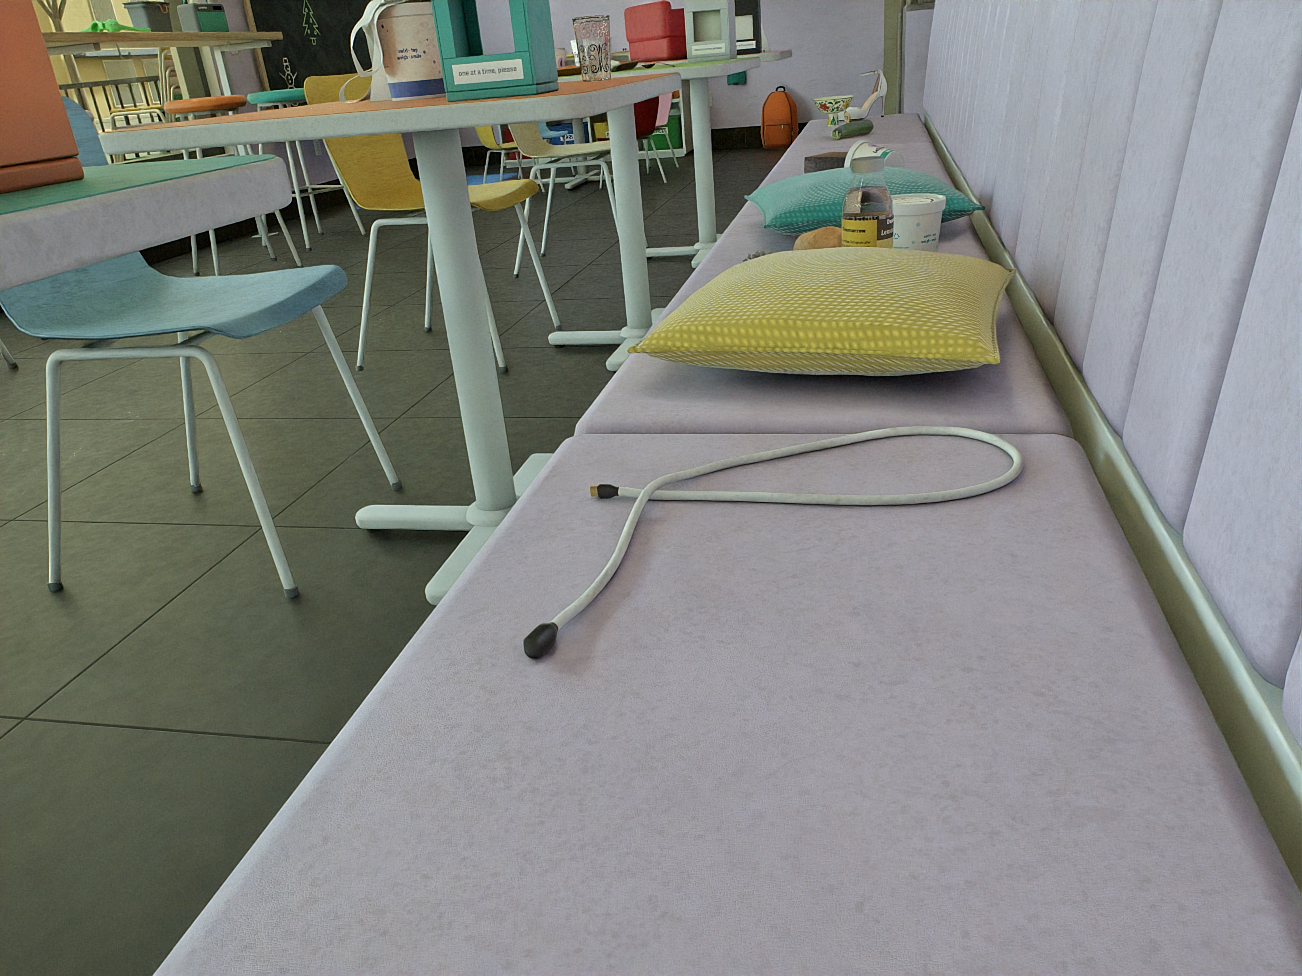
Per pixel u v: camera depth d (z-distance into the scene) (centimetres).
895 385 97.7
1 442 251.2
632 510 74.0
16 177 46.8
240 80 566.5
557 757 49.8
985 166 176.6
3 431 259.7
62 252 39.9
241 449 155.1
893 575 63.7
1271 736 48.3
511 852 44.1
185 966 39.8
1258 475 49.3
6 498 214.7
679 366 109.6
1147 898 39.0
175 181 46.4
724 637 58.7
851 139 328.8
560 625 60.0
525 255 433.5
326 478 209.7
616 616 61.9
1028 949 37.3
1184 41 67.7
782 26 754.0
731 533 71.1
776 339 95.2
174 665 146.0
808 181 169.7
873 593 61.8
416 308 354.1
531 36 116.2
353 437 232.3
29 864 110.1
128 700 138.5
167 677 143.1
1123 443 73.9
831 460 81.8
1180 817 42.7
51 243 39.4
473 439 167.7
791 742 49.4
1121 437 78.1
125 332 149.8
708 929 39.4
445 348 299.7
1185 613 61.8
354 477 208.9
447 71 119.3
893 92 757.2
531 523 75.4
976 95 201.7
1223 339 57.1
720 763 48.4
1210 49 62.2
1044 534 67.0
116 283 178.0
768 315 96.0
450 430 231.1
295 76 616.2
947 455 80.7
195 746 127.5
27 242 38.3
